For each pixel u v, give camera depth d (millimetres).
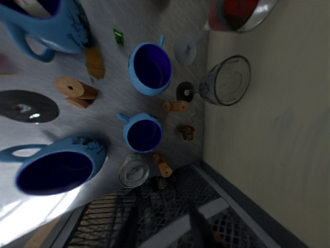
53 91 203
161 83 262
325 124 154
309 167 171
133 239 99
